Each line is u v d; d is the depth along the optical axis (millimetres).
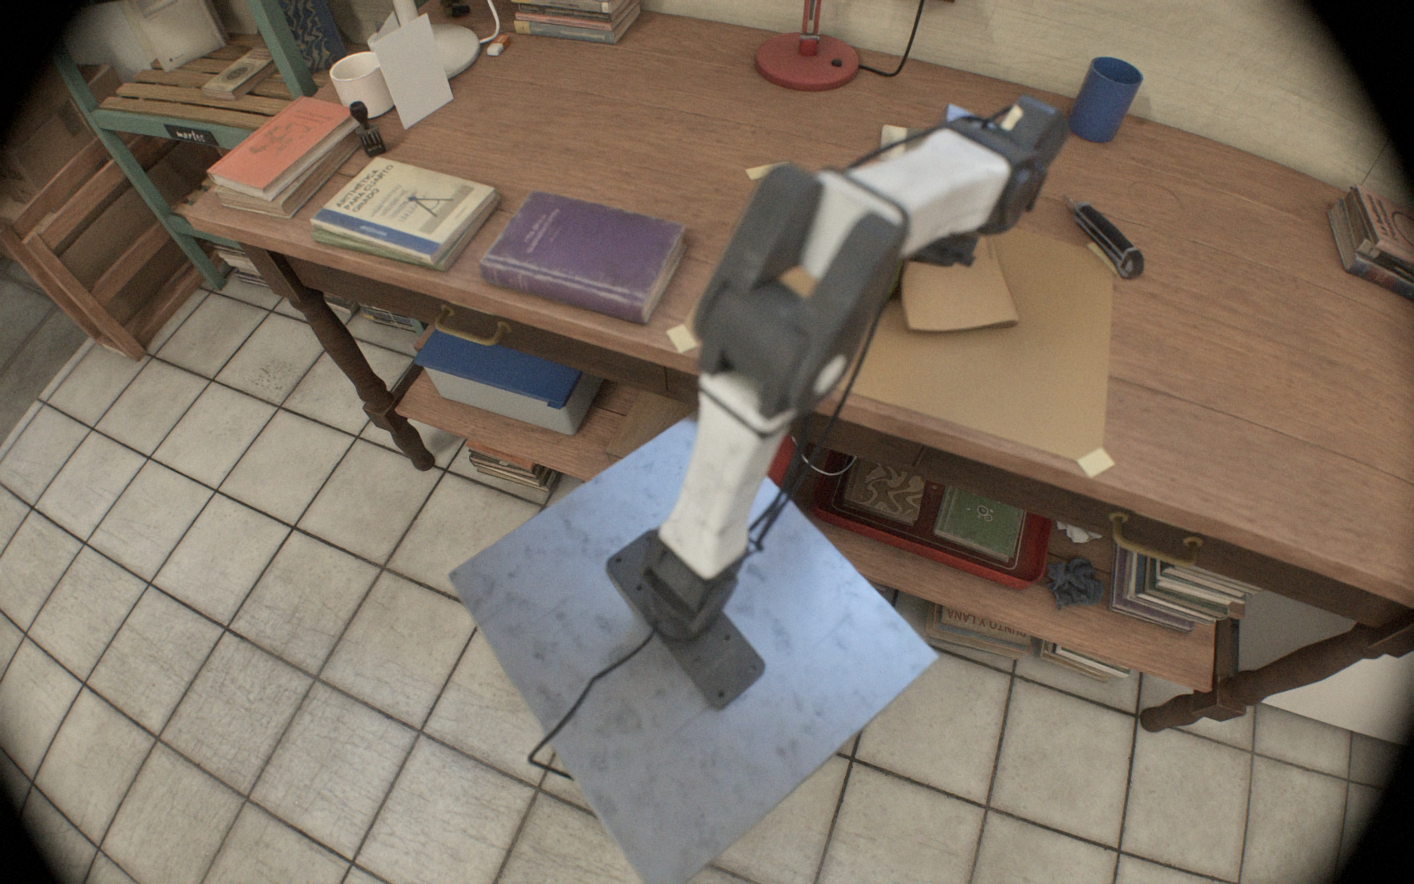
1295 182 952
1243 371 755
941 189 419
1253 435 709
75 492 1650
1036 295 817
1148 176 944
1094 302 811
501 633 698
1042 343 778
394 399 1439
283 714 1362
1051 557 1235
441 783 1295
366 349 1870
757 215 385
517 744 1333
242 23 1565
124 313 1882
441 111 1051
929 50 1087
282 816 1257
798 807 1265
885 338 785
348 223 868
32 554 1555
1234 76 909
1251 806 1214
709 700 651
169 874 1187
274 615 1475
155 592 1503
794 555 736
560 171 957
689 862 587
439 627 1459
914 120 1009
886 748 1316
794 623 698
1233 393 739
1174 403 733
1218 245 868
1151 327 791
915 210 399
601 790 620
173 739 1329
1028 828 1228
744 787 619
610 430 1399
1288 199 928
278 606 1486
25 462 1704
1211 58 905
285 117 972
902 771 1293
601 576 728
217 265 2072
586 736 645
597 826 1254
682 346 784
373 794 1283
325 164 963
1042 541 1226
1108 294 818
